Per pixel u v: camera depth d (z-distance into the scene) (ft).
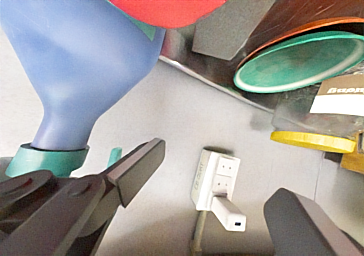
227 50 0.515
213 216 0.889
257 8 0.367
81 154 0.309
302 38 0.420
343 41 0.447
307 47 0.501
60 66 0.253
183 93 0.745
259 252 1.059
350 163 1.131
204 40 0.497
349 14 0.450
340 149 0.578
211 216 0.882
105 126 0.606
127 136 0.644
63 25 0.245
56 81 0.252
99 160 0.607
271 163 1.082
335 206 1.380
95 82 0.271
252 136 0.985
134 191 0.185
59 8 0.239
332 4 0.429
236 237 0.973
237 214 0.591
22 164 0.257
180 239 0.801
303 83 0.601
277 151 1.099
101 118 0.598
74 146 0.296
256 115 0.985
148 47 0.297
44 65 0.250
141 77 0.348
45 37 0.250
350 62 0.472
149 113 0.678
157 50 0.332
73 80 0.257
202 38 0.491
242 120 0.937
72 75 0.257
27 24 0.247
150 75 0.667
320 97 0.599
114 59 0.272
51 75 0.251
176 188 0.769
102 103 0.302
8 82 0.505
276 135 0.707
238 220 0.584
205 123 0.817
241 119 0.932
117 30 0.257
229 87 0.741
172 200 0.765
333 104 0.576
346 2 0.426
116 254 0.671
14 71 0.508
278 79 0.660
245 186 0.989
